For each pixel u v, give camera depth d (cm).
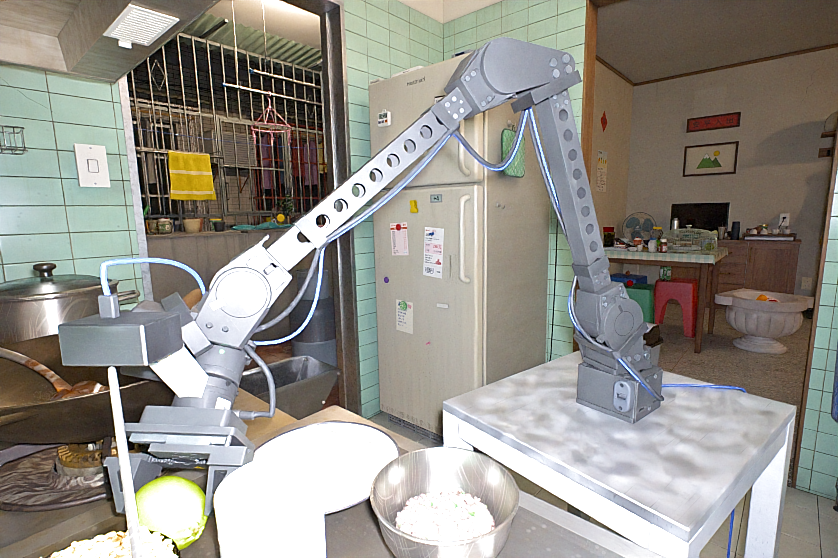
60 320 74.7
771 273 421.1
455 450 42.9
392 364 205.6
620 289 62.0
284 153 411.3
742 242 431.7
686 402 69.4
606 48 400.2
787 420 64.2
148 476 41.1
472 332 171.0
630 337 62.1
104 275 32.3
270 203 647.2
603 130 452.9
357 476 46.9
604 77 442.0
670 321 410.1
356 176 47.7
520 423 63.5
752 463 54.2
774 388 255.4
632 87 514.3
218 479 39.0
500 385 77.5
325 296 264.2
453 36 240.7
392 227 193.5
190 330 41.0
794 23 352.9
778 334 308.4
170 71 519.6
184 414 40.3
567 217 61.5
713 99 465.9
